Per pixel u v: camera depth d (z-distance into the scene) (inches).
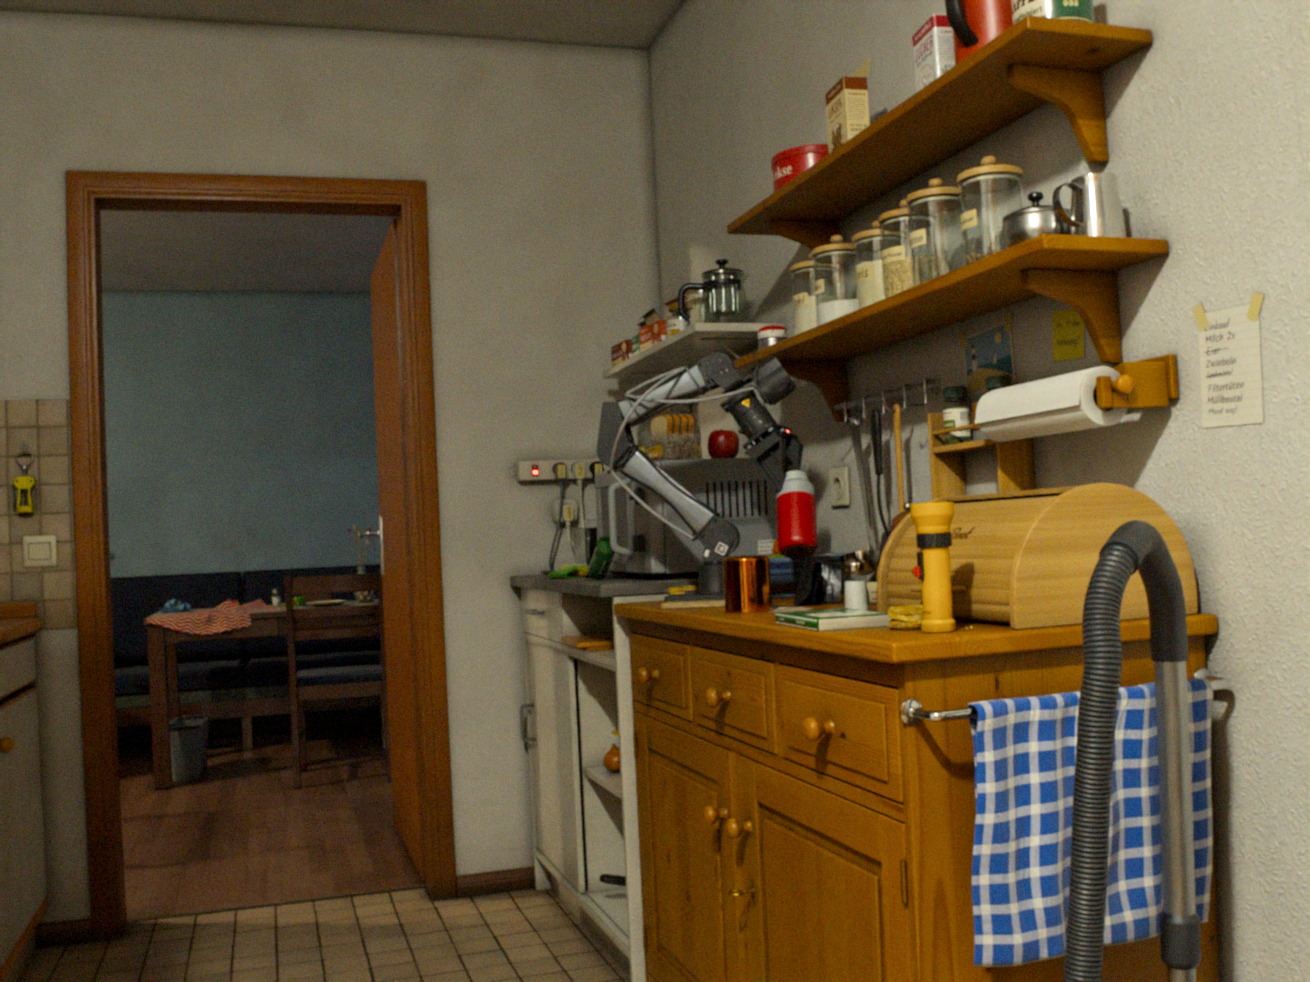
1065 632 58.82
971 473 83.54
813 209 96.41
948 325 84.94
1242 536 60.15
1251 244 58.79
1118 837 57.39
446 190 139.42
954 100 72.49
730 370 91.24
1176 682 54.45
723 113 124.64
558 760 125.75
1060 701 56.62
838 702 63.34
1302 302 55.96
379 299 163.58
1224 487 61.21
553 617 123.80
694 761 85.97
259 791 201.86
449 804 136.00
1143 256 64.58
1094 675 47.90
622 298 145.22
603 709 121.06
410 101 138.58
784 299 112.08
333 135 135.82
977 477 82.86
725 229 125.38
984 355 81.37
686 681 86.82
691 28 132.62
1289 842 57.73
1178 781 54.41
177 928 128.20
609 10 135.51
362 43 137.19
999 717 55.42
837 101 87.14
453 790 136.79
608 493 108.23
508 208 141.51
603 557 109.39
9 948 104.27
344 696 206.37
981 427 73.07
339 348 277.20
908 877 57.25
